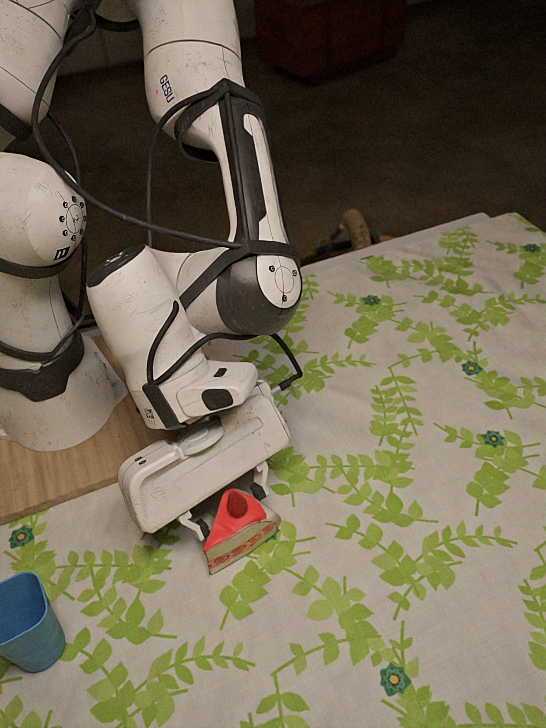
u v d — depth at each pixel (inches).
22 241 23.82
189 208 106.19
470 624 26.47
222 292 24.31
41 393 30.84
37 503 31.04
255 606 27.46
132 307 23.99
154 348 24.18
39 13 25.34
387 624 26.63
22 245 23.97
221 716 24.48
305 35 130.20
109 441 33.54
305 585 28.02
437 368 37.13
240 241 23.83
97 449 33.19
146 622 27.22
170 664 25.94
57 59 26.12
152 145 26.81
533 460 32.16
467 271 43.63
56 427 32.54
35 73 25.52
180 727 24.29
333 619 26.89
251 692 25.02
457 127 122.31
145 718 24.58
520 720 23.91
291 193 108.01
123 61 154.78
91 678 25.73
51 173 24.04
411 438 33.54
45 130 130.85
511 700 24.39
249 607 27.44
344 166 113.79
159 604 27.75
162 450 26.48
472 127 121.95
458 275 43.36
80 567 29.22
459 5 174.24
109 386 34.56
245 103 25.60
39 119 27.12
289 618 27.01
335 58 137.97
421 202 103.72
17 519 31.25
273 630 26.69
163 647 26.44
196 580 28.45
